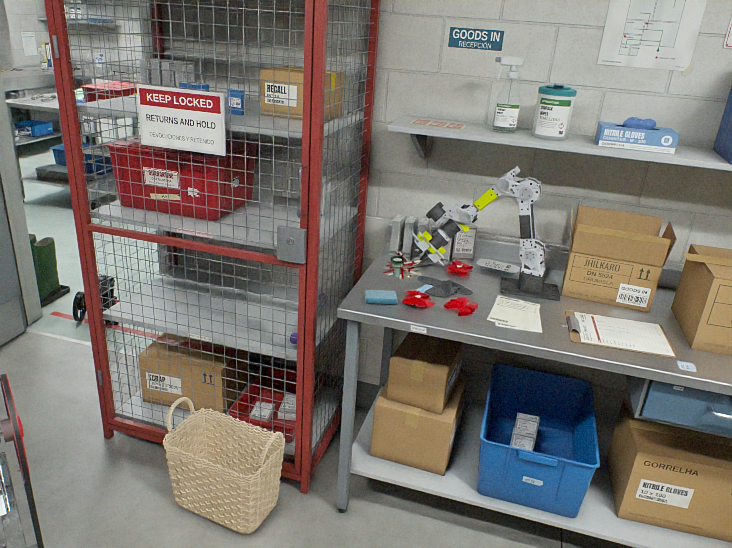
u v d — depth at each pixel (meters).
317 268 2.070
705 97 2.081
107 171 5.799
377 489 2.503
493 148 2.349
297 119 2.129
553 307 2.094
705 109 2.091
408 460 2.311
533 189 2.055
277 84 2.105
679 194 2.217
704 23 2.000
